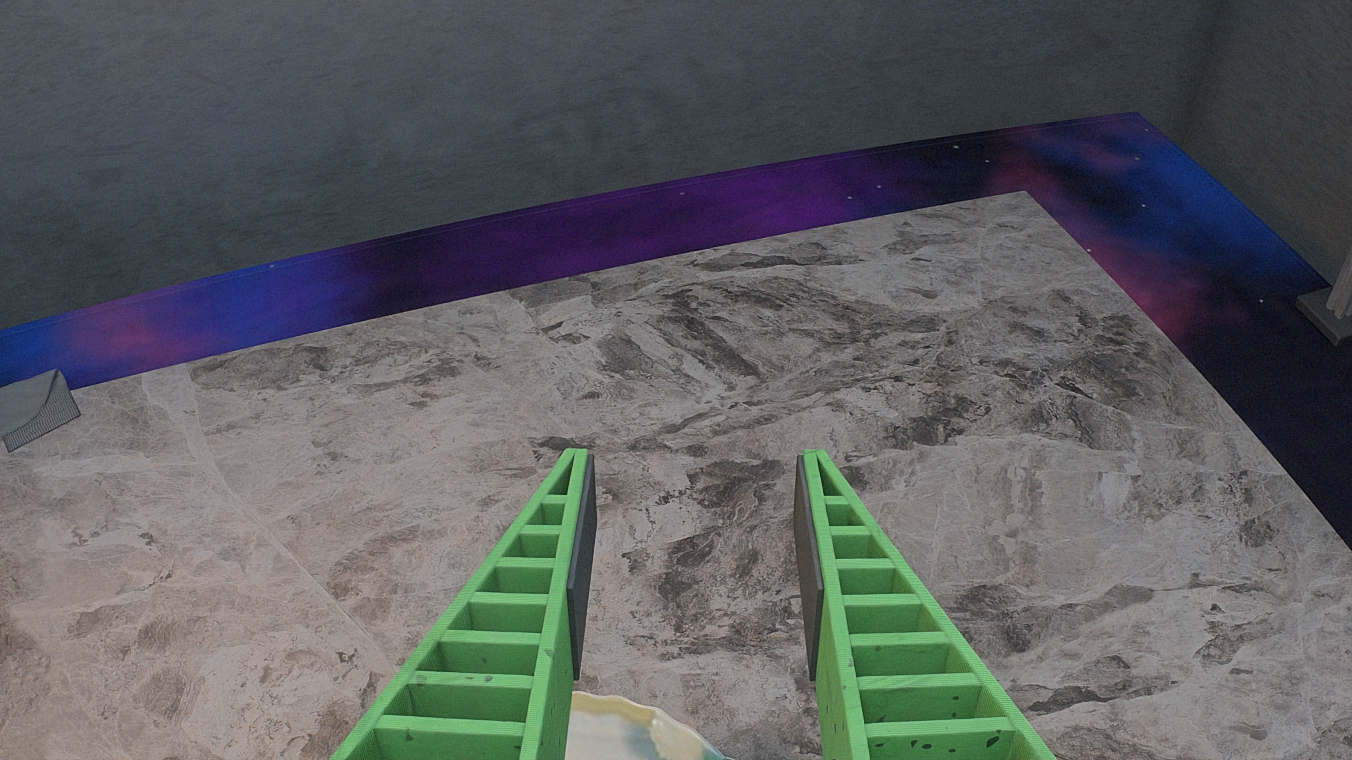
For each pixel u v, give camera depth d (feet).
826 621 0.539
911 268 2.981
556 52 3.200
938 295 2.900
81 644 2.034
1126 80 3.966
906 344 2.755
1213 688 2.018
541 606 0.538
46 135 2.787
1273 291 2.981
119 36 2.686
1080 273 2.993
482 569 0.561
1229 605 2.168
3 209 2.877
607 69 3.294
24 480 2.348
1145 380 2.679
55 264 3.066
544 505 0.622
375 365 2.662
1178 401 2.626
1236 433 2.546
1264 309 2.916
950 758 0.458
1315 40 3.416
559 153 3.443
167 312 2.804
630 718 1.741
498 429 2.517
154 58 2.771
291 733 1.931
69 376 2.616
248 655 2.051
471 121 3.265
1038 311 2.865
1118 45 3.835
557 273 2.936
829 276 2.945
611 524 2.326
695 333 2.767
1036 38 3.704
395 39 3.001
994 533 2.320
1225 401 2.634
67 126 2.796
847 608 0.536
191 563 2.206
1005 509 2.369
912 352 2.734
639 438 2.506
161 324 2.768
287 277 2.914
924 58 3.624
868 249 3.037
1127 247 3.101
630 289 2.887
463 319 2.790
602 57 3.261
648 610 2.170
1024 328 2.812
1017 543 2.300
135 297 2.850
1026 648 2.105
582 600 0.601
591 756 1.745
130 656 2.025
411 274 2.926
